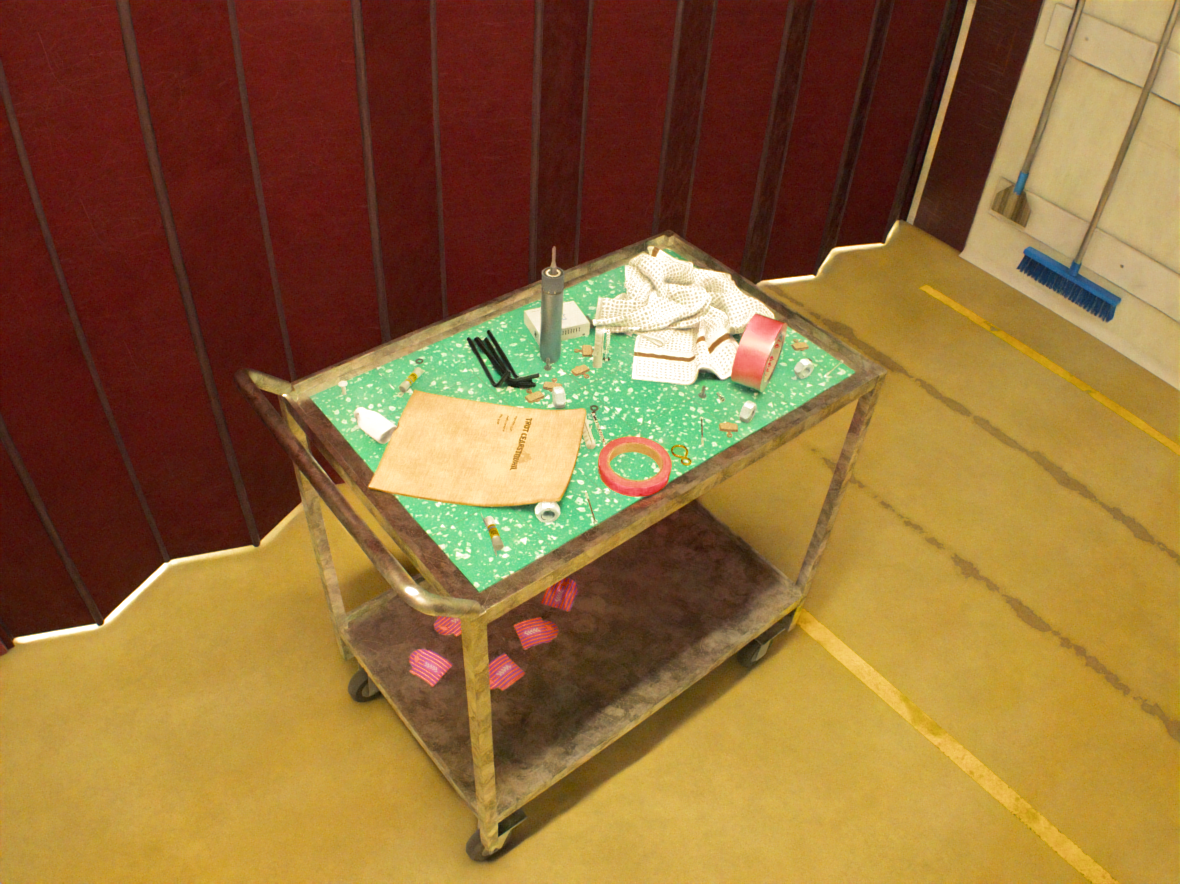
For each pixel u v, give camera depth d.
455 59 1.918
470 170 2.118
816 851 1.801
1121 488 2.640
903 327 3.168
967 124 3.309
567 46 2.067
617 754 1.946
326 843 1.752
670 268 1.617
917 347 3.087
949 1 2.869
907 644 2.192
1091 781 1.925
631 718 1.724
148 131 1.495
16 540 1.815
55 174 1.489
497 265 2.326
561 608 1.923
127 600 2.139
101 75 1.403
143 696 1.953
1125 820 1.852
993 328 3.208
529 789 1.605
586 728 1.724
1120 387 3.012
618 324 1.577
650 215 2.558
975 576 2.360
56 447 1.768
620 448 1.364
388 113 1.844
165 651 2.045
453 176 2.115
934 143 3.467
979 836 1.829
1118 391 2.995
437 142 2.036
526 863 1.756
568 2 1.988
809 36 2.658
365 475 1.315
